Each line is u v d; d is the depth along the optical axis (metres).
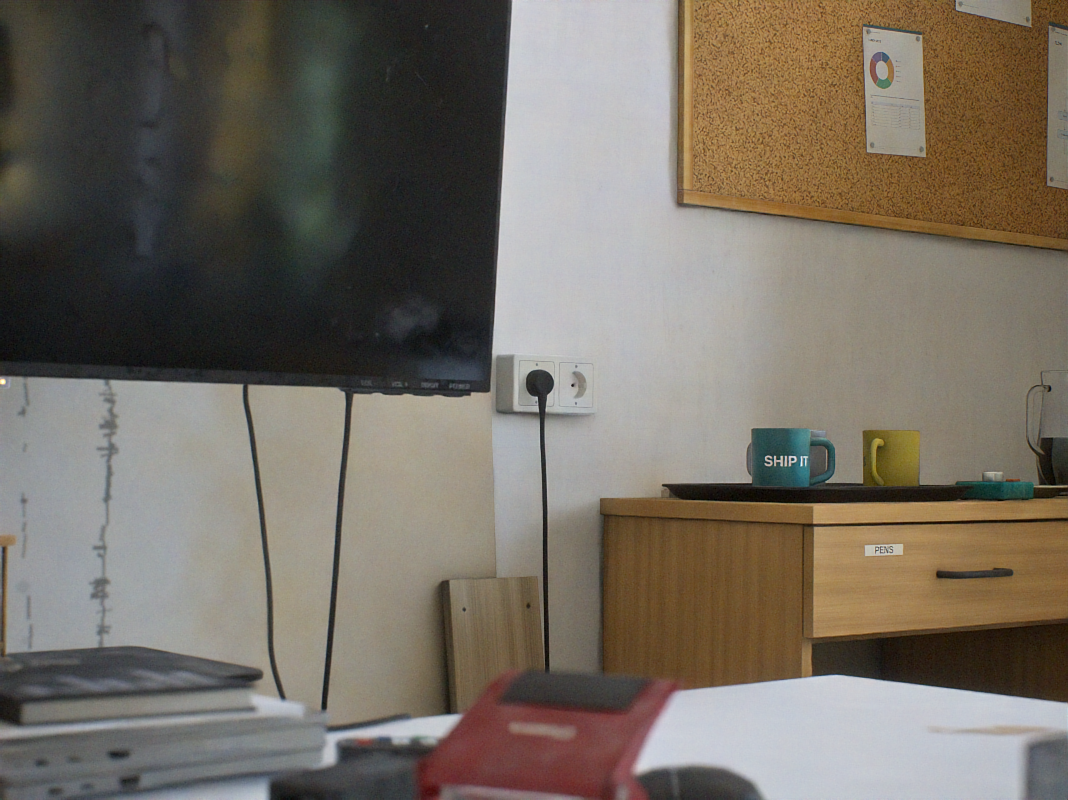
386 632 2.411
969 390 3.218
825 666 2.952
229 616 2.272
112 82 1.780
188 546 2.245
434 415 2.487
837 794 1.228
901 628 2.460
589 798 0.861
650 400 2.759
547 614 2.554
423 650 2.445
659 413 2.770
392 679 2.411
